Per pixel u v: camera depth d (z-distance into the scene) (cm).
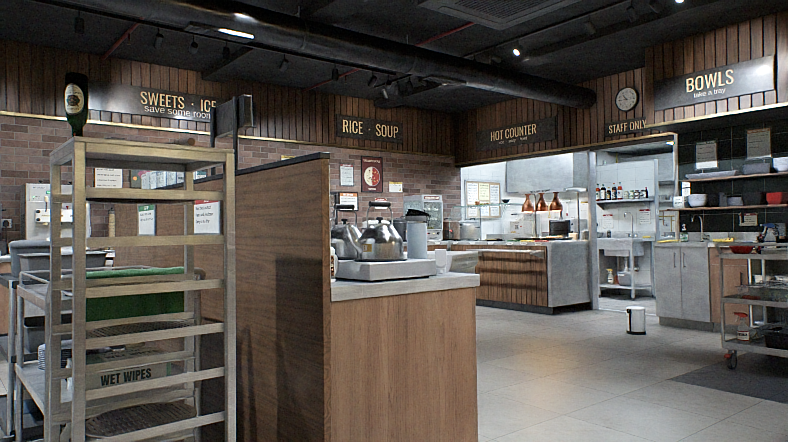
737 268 566.1
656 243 626.1
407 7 499.5
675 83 598.9
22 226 557.4
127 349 230.3
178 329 155.9
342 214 813.1
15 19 521.5
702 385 392.0
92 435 151.4
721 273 436.7
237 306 226.7
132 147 147.6
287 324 194.5
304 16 498.1
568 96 713.4
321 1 476.1
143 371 208.1
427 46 605.6
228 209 162.9
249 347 217.9
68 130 605.0
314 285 180.6
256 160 734.0
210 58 638.0
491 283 784.3
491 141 888.0
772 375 417.5
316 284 179.7
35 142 586.9
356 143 829.1
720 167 634.8
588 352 496.6
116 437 146.0
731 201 605.0
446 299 209.6
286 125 759.7
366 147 838.8
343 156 816.7
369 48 522.8
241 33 452.9
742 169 618.0
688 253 601.9
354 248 219.4
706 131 646.2
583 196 977.4
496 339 559.0
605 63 681.1
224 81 700.4
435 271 208.1
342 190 814.2
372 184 846.4
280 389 198.2
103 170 622.0
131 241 149.1
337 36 501.0
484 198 994.3
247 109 230.2
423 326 202.4
